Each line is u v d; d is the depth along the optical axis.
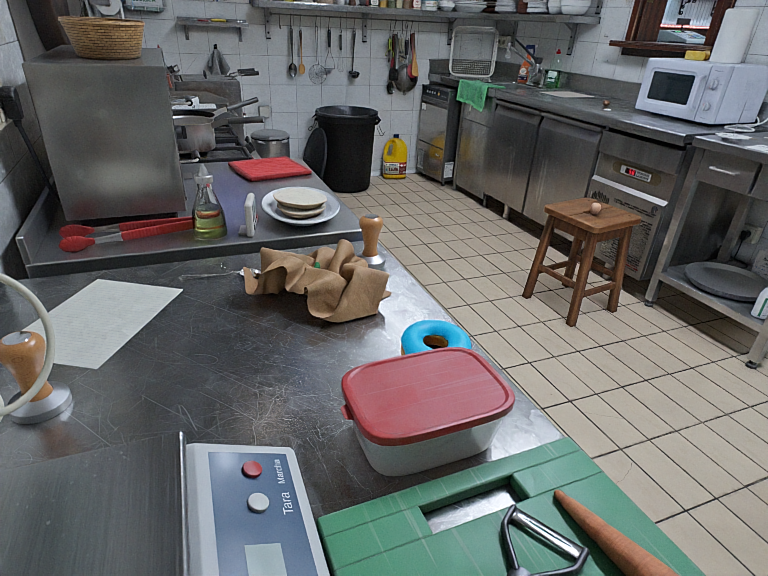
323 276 0.737
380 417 0.476
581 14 3.258
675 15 4.931
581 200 2.459
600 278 2.839
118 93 0.911
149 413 0.556
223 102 2.490
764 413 1.890
